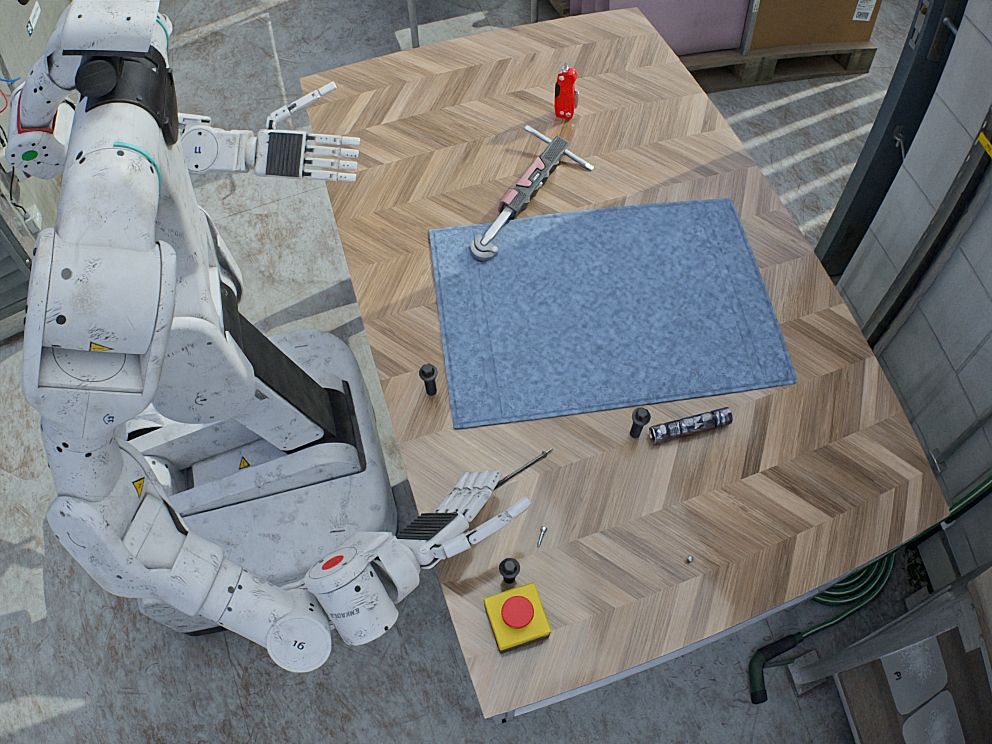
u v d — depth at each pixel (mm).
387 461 1836
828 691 1531
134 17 556
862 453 1060
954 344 1379
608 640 955
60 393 599
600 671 936
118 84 634
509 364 1142
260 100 2458
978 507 1391
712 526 1021
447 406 1117
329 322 2023
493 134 1369
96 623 1644
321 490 1406
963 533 1464
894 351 1616
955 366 1392
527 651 952
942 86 1146
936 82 1347
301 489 1407
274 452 1521
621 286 1201
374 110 1412
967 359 1344
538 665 943
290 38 2623
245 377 1019
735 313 1174
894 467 1047
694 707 1542
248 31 2669
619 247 1237
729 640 1608
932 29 1197
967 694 1280
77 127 617
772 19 2217
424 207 1291
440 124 1386
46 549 1732
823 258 1950
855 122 2369
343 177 1208
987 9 902
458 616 976
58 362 608
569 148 1349
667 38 2214
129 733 1516
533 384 1125
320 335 1561
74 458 670
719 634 1409
